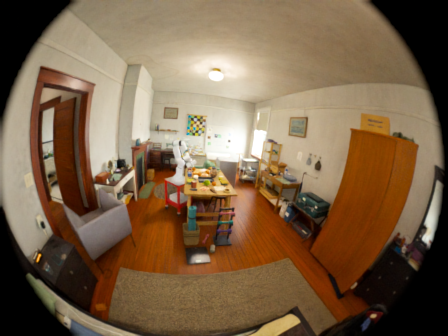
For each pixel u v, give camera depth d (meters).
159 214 2.389
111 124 1.964
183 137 4.890
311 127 2.543
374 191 0.856
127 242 1.538
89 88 1.070
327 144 2.142
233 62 2.055
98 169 1.688
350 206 1.167
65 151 1.243
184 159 2.578
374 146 0.873
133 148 2.427
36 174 0.420
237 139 5.503
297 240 2.014
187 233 1.710
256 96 4.163
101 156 1.762
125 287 0.872
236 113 5.200
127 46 1.259
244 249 1.835
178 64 2.231
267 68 2.053
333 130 1.978
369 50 0.442
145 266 1.262
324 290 0.937
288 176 2.896
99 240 0.930
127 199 2.310
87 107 1.157
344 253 1.058
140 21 0.780
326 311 0.613
